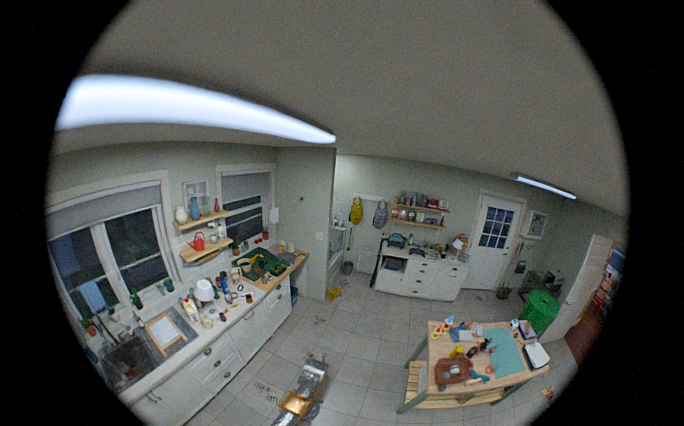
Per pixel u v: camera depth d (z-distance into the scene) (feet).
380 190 10.559
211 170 4.934
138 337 1.687
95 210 1.333
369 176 10.609
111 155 1.627
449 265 8.153
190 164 4.114
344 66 0.849
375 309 8.562
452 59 0.545
